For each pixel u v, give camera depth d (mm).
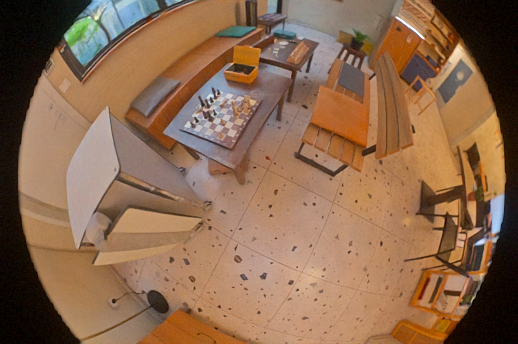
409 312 672
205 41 1183
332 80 957
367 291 883
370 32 1527
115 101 722
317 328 804
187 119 793
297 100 1425
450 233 560
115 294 618
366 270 949
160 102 868
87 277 456
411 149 1298
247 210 1116
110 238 260
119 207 360
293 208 1120
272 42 1107
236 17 1245
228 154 742
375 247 1004
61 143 369
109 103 673
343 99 833
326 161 1229
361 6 1051
